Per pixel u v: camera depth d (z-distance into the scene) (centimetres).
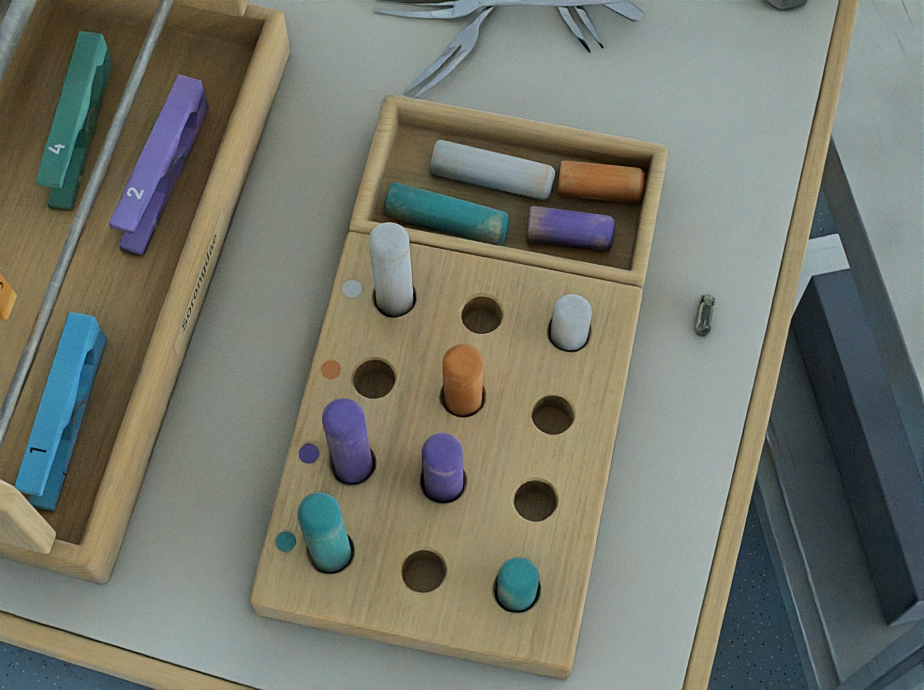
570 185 81.0
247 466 77.6
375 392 77.8
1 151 83.3
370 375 78.2
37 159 83.2
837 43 87.7
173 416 78.7
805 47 87.5
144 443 75.7
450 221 80.0
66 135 80.3
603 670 73.8
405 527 73.3
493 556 72.8
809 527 139.6
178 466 77.6
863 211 101.7
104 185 82.5
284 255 82.2
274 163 84.4
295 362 79.8
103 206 82.1
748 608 151.9
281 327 80.6
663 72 86.8
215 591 75.2
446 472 69.9
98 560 72.3
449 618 71.6
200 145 83.5
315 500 66.8
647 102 86.0
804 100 86.2
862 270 103.5
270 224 82.9
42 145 83.5
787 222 83.2
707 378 79.7
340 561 71.6
